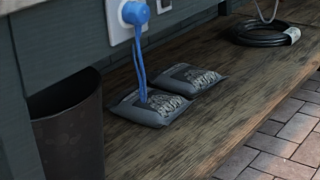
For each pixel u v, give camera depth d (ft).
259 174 4.534
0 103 1.725
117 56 5.315
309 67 4.943
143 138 3.861
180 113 3.959
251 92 4.491
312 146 4.900
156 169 3.441
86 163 2.960
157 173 3.393
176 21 2.548
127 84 4.879
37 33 1.782
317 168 4.552
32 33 1.761
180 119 4.109
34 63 1.806
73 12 1.913
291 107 5.741
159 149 3.689
